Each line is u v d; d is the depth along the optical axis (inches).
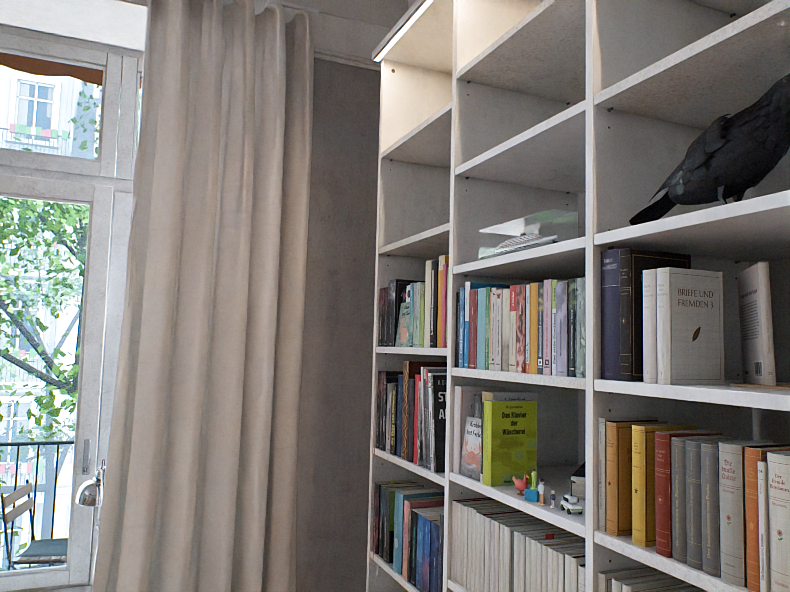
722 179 35.60
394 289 75.10
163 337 87.19
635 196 44.48
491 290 55.49
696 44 35.69
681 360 37.14
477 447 56.39
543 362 47.58
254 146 100.70
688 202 38.47
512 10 66.07
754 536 31.27
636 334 40.04
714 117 45.13
